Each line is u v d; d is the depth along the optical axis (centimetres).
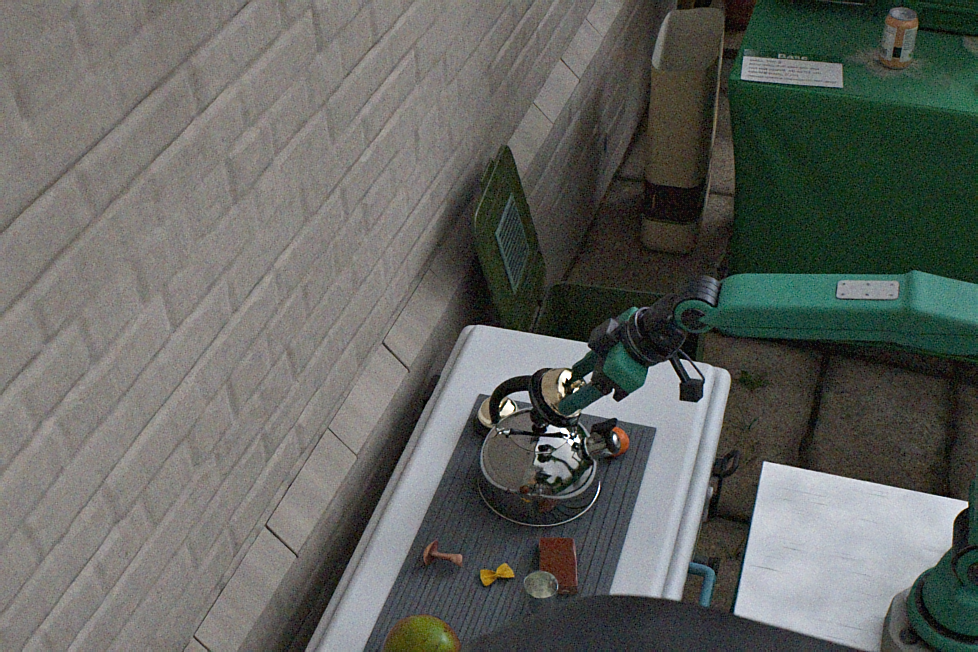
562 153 271.1
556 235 282.5
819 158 224.2
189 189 136.8
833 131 218.2
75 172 117.3
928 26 224.1
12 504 119.5
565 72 269.5
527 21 241.5
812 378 257.3
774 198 237.8
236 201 147.6
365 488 198.6
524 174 245.6
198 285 143.7
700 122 270.9
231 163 144.2
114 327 129.3
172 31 126.4
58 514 127.4
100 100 117.7
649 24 336.5
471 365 199.6
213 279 146.7
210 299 147.2
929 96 206.7
